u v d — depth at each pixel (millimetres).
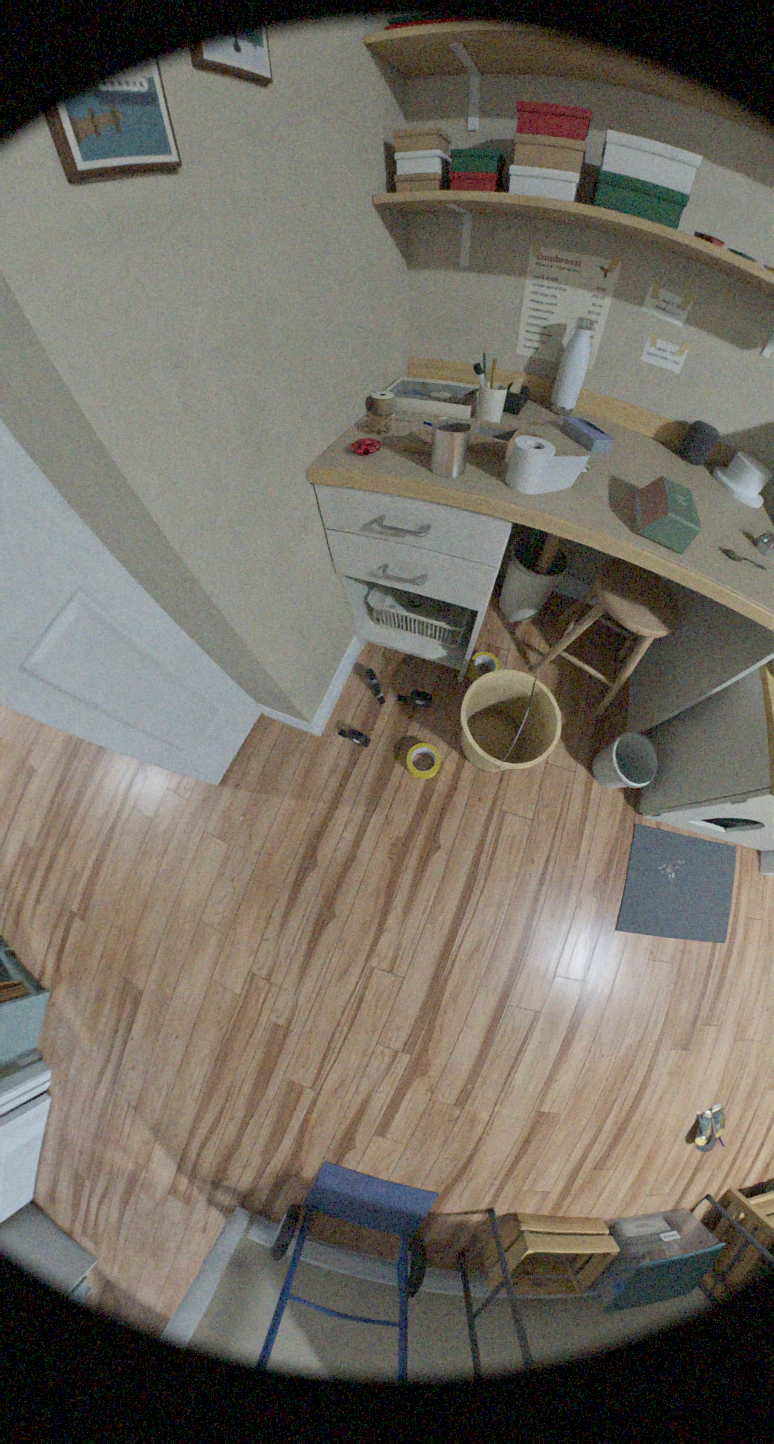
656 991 742
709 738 759
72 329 133
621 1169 450
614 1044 684
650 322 431
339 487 598
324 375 480
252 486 461
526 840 987
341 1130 601
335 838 1005
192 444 324
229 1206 410
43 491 297
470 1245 353
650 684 1032
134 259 130
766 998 645
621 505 517
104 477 269
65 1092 526
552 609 1341
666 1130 495
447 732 1138
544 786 1054
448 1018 770
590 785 1047
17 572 311
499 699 1071
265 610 631
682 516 414
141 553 411
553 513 497
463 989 807
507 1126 593
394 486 548
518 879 939
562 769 1074
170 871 948
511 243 389
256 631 626
